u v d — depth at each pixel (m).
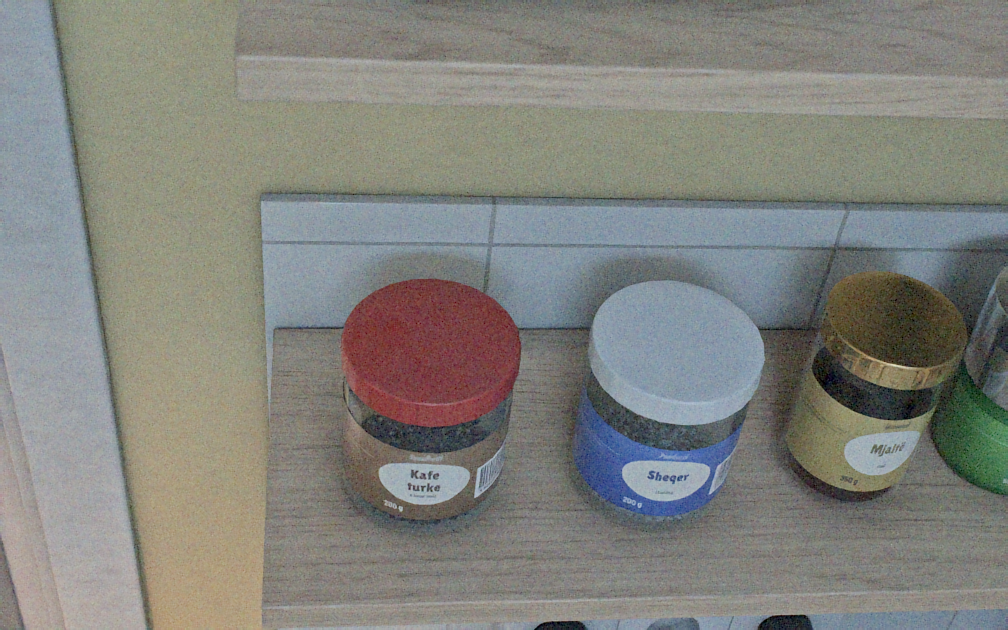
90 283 0.743
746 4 0.501
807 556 0.699
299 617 0.652
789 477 0.736
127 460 0.862
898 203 0.775
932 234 0.782
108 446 0.834
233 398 0.833
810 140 0.737
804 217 0.763
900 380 0.653
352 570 0.665
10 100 0.657
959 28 0.503
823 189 0.762
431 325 0.650
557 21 0.479
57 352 0.775
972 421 0.725
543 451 0.732
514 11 0.481
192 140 0.698
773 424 0.763
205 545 0.930
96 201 0.719
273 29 0.458
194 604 0.975
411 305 0.658
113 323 0.780
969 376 0.723
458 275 0.768
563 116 0.710
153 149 0.700
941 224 0.777
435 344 0.641
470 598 0.660
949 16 0.509
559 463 0.727
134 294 0.767
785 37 0.487
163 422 0.841
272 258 0.746
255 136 0.700
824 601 0.687
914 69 0.480
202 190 0.721
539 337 0.795
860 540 0.710
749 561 0.693
